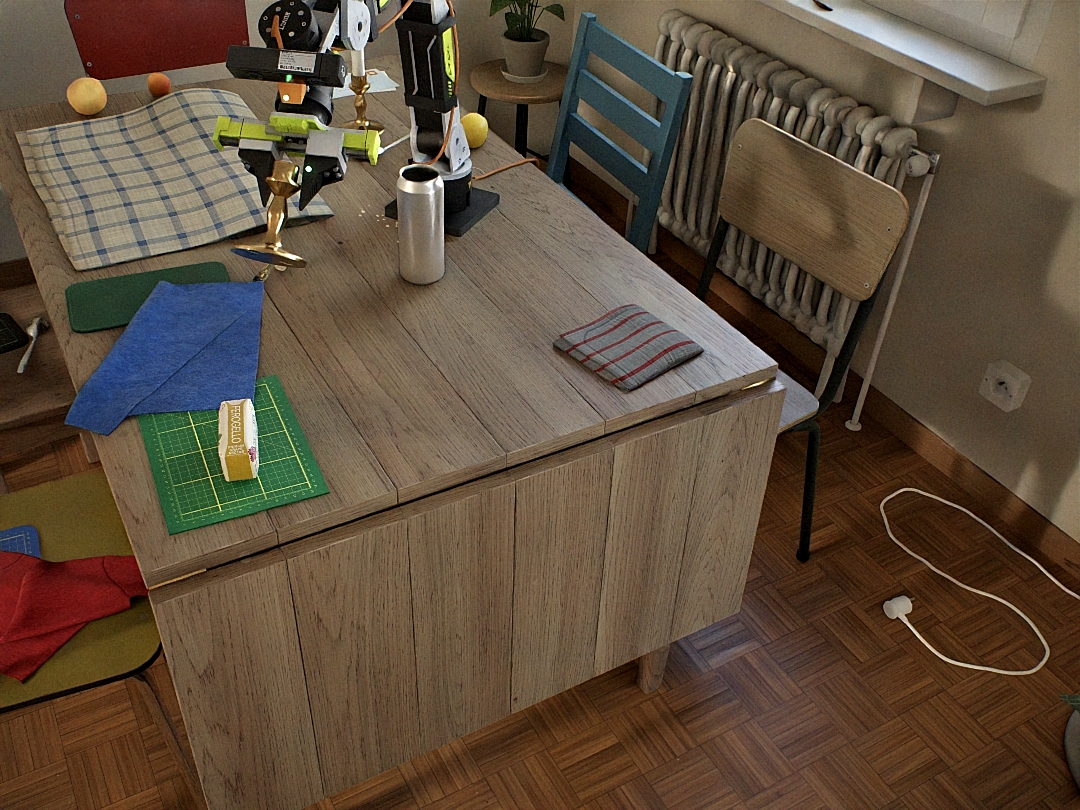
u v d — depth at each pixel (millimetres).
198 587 1080
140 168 1762
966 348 2261
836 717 1858
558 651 1474
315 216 1670
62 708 1793
